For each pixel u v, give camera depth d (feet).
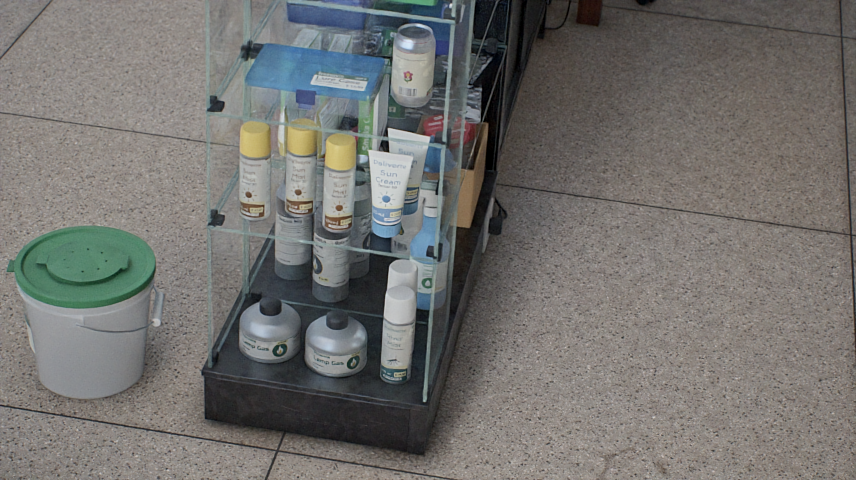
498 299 11.283
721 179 12.778
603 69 14.171
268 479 9.653
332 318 9.780
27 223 11.696
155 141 12.730
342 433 9.869
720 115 13.623
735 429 10.291
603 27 14.841
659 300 11.390
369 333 10.201
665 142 13.199
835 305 11.469
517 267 11.616
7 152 12.465
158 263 11.389
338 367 9.788
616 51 14.466
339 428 9.854
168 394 10.236
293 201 9.385
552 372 10.653
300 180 9.306
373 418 9.773
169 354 10.565
